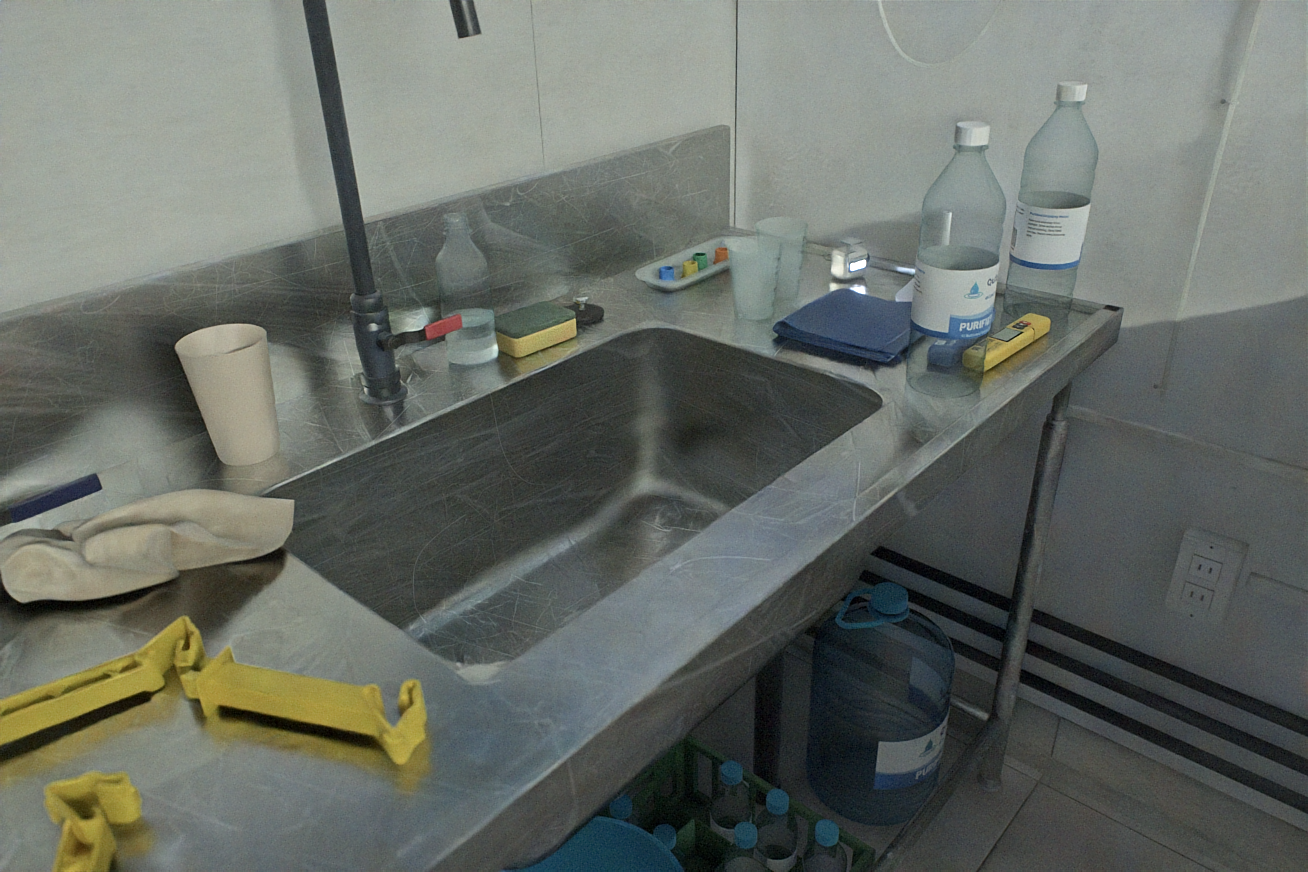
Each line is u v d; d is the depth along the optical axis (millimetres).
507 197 1206
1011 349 1091
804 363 1107
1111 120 1177
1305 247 1092
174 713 641
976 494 1503
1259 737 1344
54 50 827
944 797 1371
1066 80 1194
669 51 1383
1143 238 1202
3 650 703
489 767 593
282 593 754
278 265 1007
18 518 781
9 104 815
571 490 1215
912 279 1260
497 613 1106
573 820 808
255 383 904
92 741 621
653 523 1260
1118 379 1288
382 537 1012
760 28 1451
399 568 1041
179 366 961
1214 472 1250
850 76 1382
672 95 1414
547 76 1232
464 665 676
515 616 1101
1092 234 1241
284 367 1047
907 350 1127
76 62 842
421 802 571
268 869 533
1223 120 1099
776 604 731
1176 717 1372
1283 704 1304
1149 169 1169
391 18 1049
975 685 1646
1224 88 1087
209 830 557
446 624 1088
